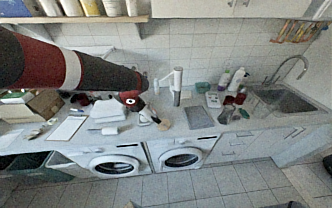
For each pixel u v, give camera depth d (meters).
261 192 1.237
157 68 1.052
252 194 1.223
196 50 0.978
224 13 0.569
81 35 0.816
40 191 1.236
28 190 1.242
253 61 1.111
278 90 1.196
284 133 1.019
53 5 0.597
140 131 0.780
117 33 0.831
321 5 0.636
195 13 0.556
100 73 0.265
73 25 0.772
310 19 0.686
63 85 0.218
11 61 0.149
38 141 0.719
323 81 0.989
